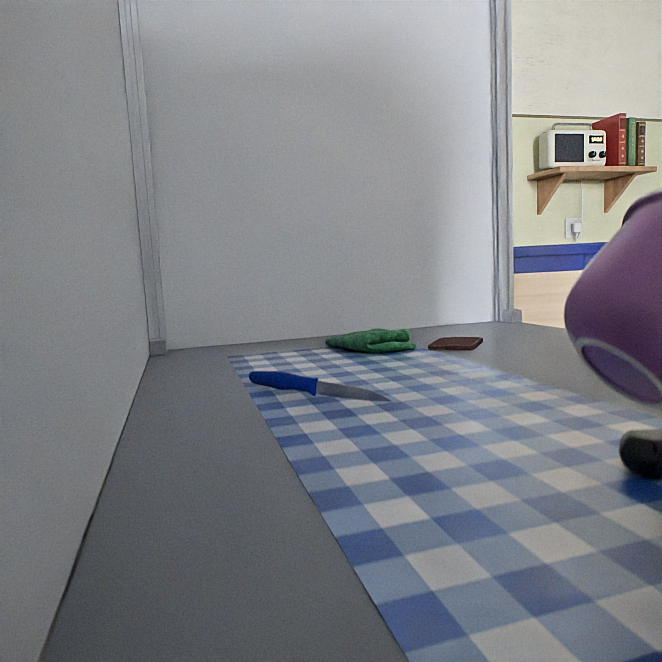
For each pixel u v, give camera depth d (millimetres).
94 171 431
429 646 184
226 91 945
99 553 260
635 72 2218
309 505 301
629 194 2271
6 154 200
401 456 367
